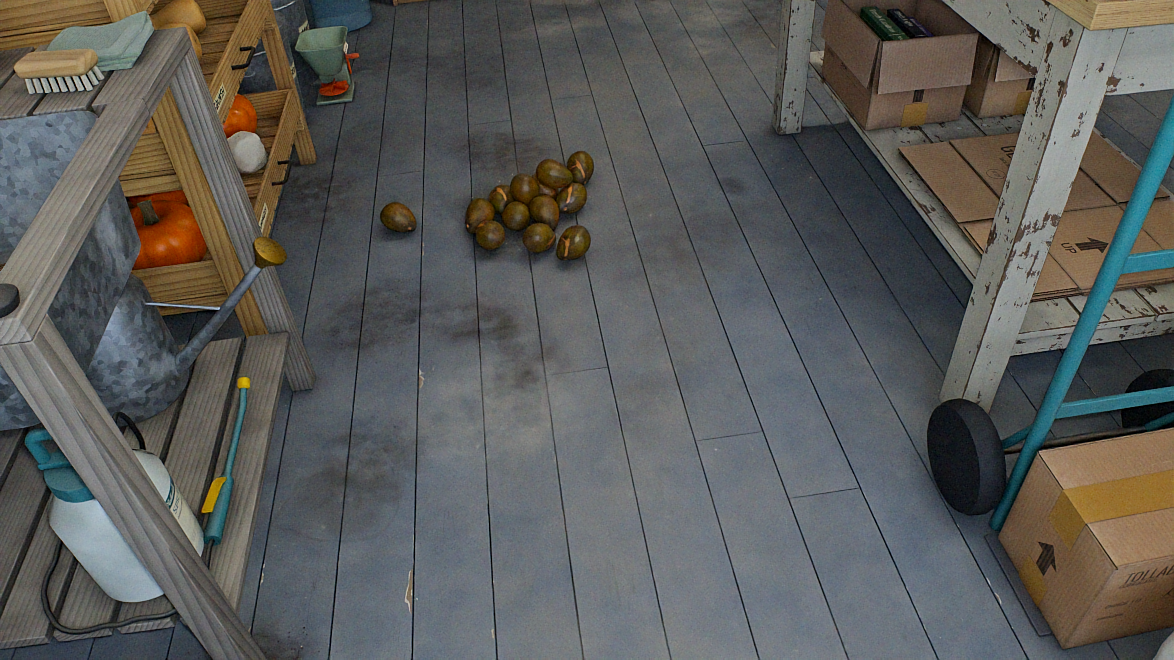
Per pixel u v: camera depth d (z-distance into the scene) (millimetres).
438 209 2309
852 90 2099
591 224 2213
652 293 1990
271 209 2025
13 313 804
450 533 1523
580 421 1706
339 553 1505
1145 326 1547
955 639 1316
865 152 2401
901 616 1351
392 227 2205
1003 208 1370
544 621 1384
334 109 2794
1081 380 1706
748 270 2033
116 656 1376
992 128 2037
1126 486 1227
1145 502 1205
